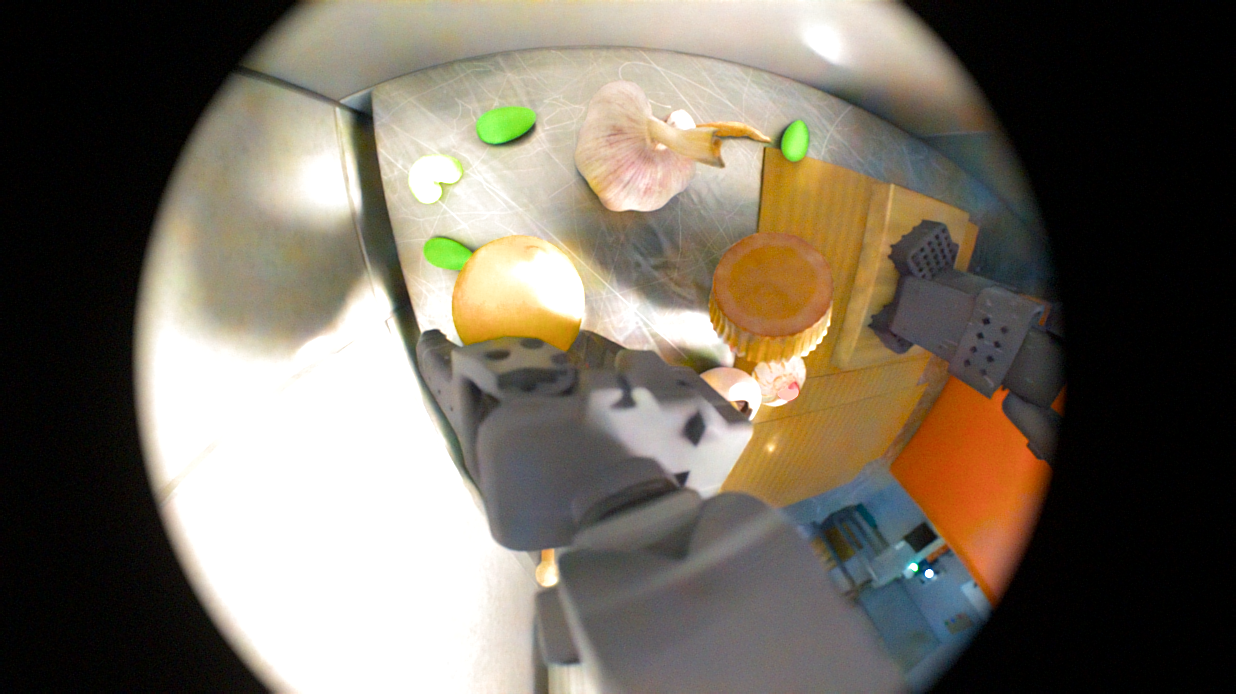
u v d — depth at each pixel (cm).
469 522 25.3
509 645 26.2
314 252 9.9
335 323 11.7
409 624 12.2
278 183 7.0
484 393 5.0
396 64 8.0
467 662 16.6
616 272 14.6
